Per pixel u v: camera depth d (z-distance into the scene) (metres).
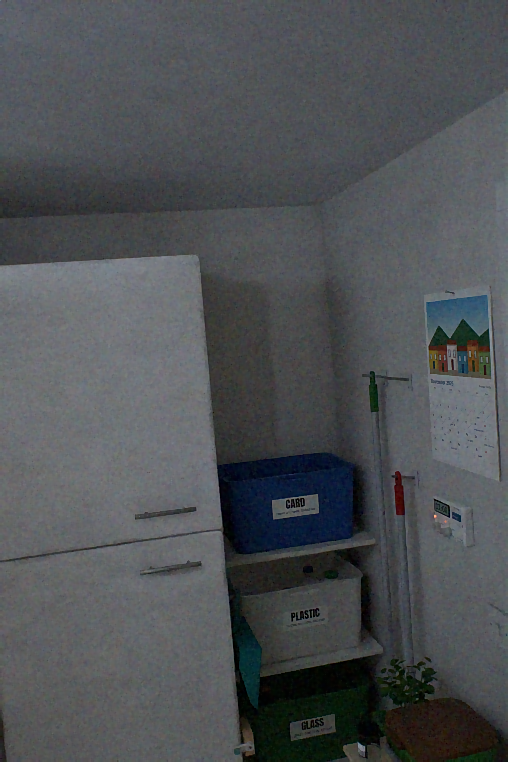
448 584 1.785
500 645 1.550
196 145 1.554
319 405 2.492
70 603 1.745
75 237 2.272
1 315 1.672
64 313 1.704
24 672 1.729
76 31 0.940
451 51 1.123
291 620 2.187
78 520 1.739
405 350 1.897
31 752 1.743
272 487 2.148
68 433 1.722
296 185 2.085
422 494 1.881
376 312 2.064
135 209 2.256
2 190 1.834
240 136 1.512
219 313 2.393
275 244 2.424
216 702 1.845
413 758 1.472
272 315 2.435
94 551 1.753
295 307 2.453
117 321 1.734
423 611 1.947
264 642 2.173
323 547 2.167
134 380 1.751
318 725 2.227
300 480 2.143
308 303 2.463
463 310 1.574
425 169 1.691
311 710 2.217
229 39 1.006
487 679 1.639
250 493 2.134
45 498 1.718
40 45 0.974
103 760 1.785
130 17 0.912
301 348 2.466
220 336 2.398
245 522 2.140
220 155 1.659
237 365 2.417
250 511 2.140
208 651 1.833
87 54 1.018
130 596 1.778
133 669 1.790
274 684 2.482
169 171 1.777
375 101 1.347
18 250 2.234
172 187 1.970
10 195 1.901
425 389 1.804
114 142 1.478
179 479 1.791
